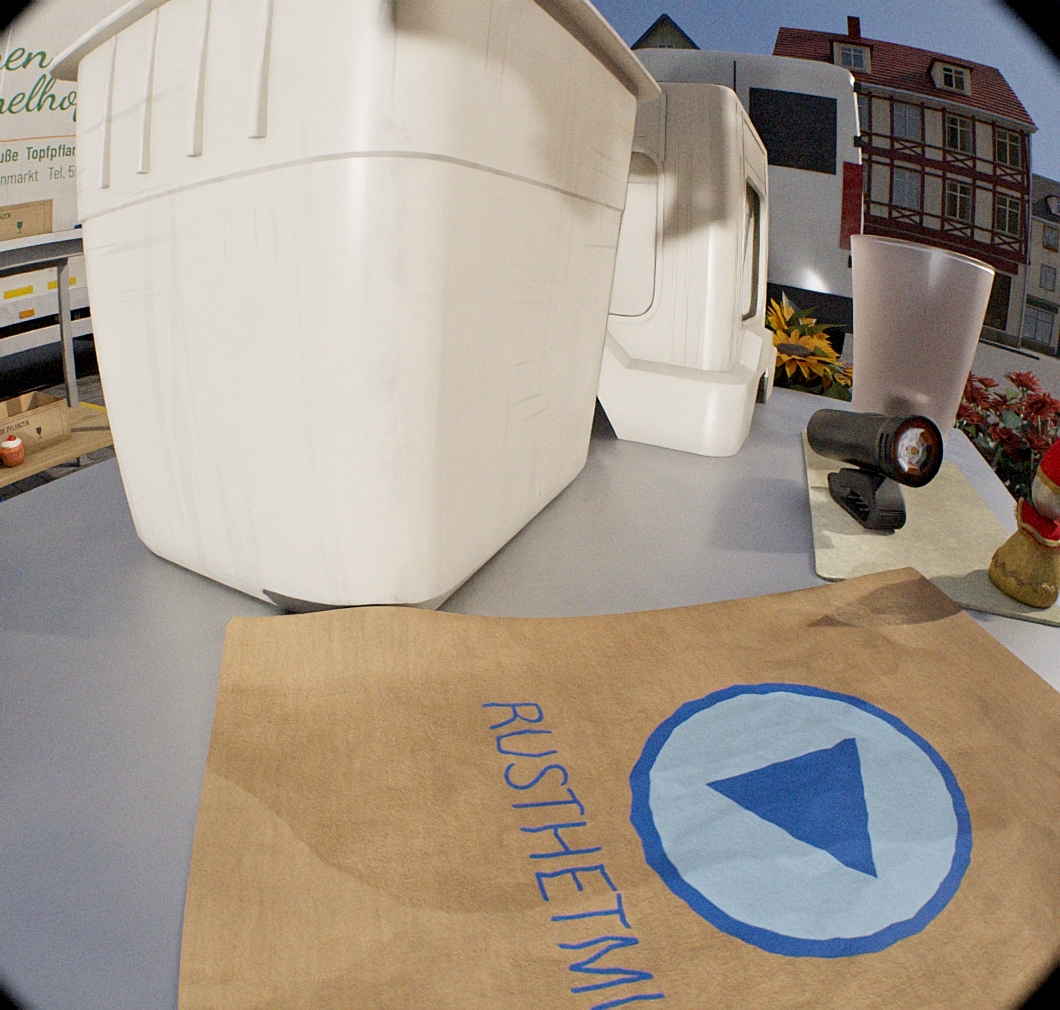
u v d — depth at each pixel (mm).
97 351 209
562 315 258
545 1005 93
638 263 423
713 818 139
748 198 502
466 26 130
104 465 356
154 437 208
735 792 147
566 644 208
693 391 399
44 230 1148
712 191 362
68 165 2442
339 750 157
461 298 177
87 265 192
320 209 142
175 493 215
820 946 100
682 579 256
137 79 144
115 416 216
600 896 119
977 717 164
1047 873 99
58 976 75
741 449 431
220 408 185
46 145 2253
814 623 223
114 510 292
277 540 198
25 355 4788
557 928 111
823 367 674
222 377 179
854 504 329
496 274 193
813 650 206
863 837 127
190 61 134
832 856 123
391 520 185
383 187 140
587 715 177
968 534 303
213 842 121
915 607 230
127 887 104
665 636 215
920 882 110
